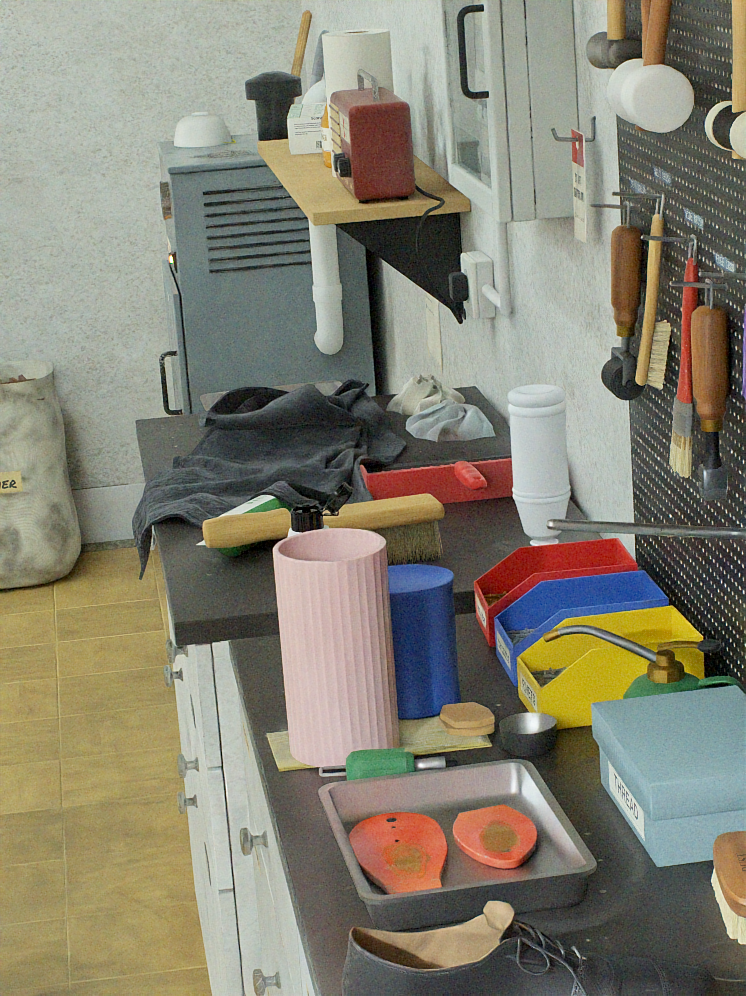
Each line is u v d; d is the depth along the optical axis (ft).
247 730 8.208
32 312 19.372
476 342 12.360
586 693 7.543
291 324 15.796
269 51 19.100
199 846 10.985
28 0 18.753
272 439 10.988
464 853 6.676
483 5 9.281
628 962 5.712
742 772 6.485
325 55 12.963
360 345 15.894
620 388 8.207
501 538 9.590
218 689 8.943
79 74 18.947
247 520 9.206
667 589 8.309
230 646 8.566
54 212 19.194
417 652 7.662
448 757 7.400
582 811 6.930
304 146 14.127
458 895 6.244
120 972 12.398
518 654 7.923
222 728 8.983
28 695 16.542
